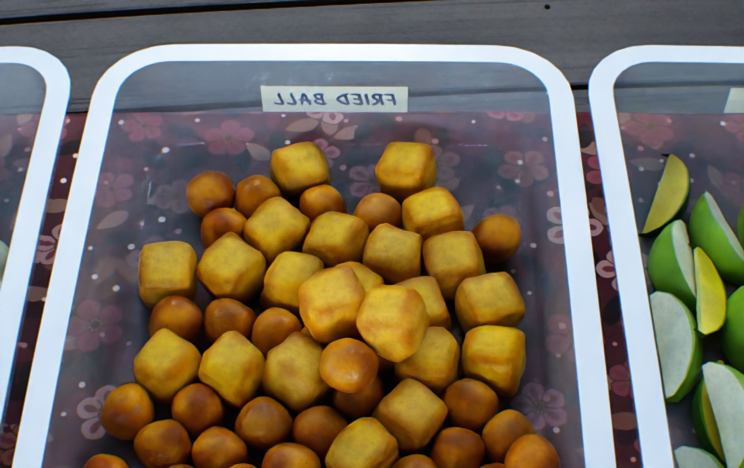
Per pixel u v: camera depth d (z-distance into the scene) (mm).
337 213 675
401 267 654
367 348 595
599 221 716
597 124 668
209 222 678
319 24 1494
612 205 631
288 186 694
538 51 1464
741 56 704
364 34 1482
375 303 601
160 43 1474
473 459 587
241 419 602
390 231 663
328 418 599
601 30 1489
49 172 646
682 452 603
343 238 661
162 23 1497
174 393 616
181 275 652
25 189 639
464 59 700
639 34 1485
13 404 636
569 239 617
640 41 1477
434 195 684
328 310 605
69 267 606
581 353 574
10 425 628
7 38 1483
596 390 561
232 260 655
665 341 645
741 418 585
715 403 603
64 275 603
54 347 575
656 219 703
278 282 645
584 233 619
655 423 549
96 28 1493
